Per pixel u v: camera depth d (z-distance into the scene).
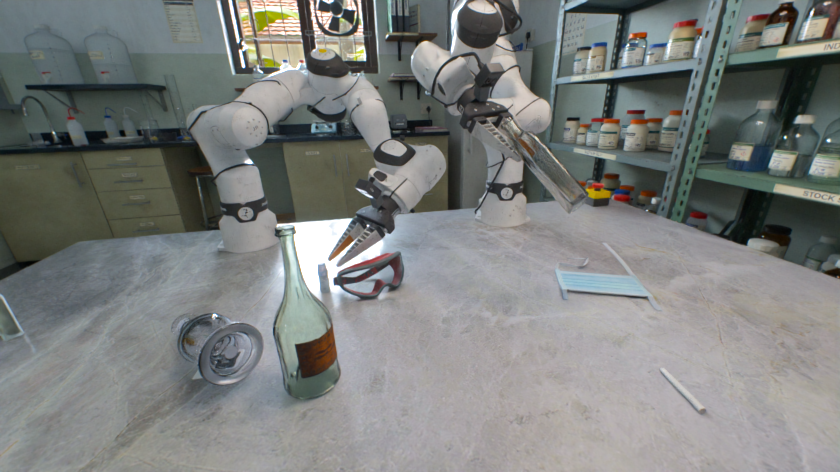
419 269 0.819
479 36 0.689
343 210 2.747
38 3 2.337
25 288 0.776
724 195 1.414
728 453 0.378
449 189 3.257
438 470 0.368
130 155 2.293
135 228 2.463
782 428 0.404
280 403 0.456
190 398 0.468
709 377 0.481
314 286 0.753
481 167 2.811
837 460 0.367
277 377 0.500
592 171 2.184
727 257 0.841
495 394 0.462
